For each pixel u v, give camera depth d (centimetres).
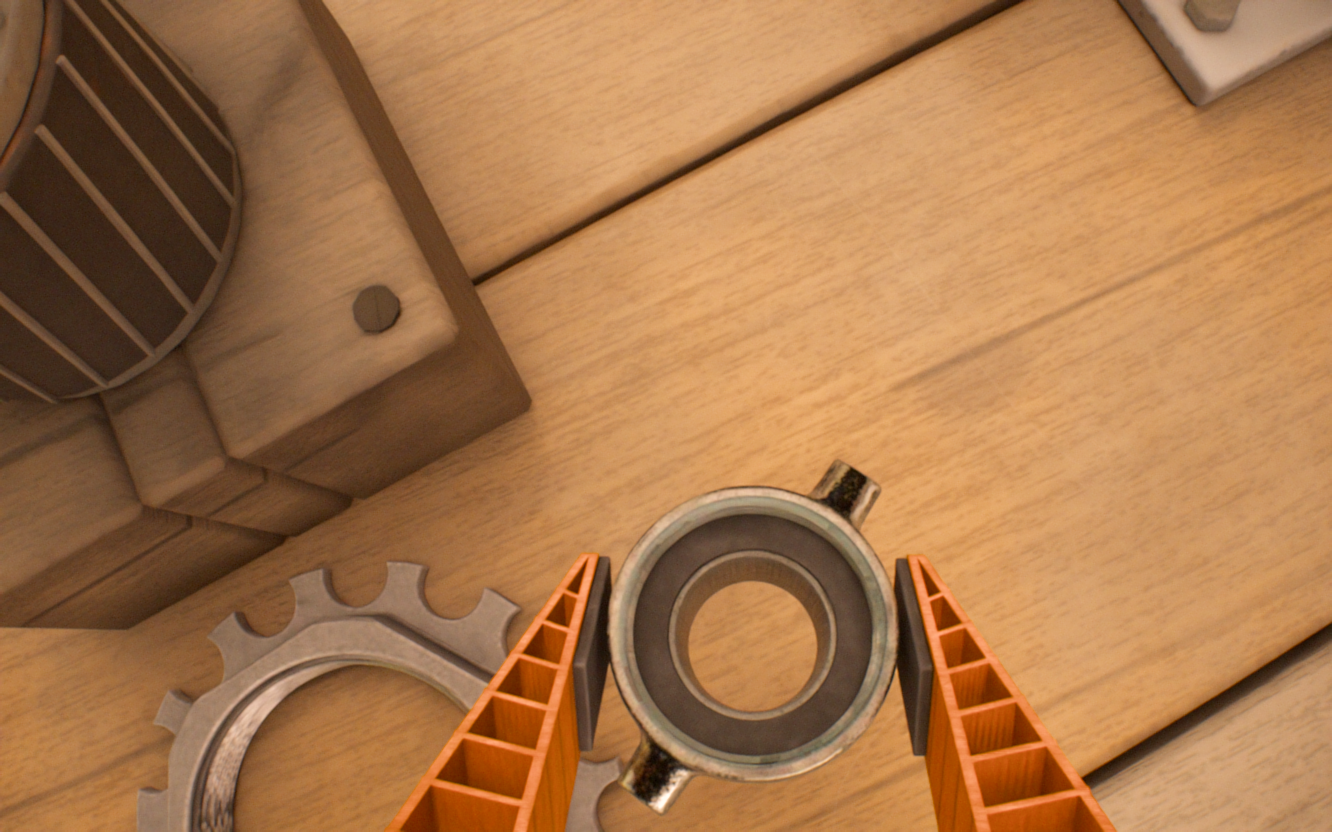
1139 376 28.9
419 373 23.3
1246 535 27.8
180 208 20.4
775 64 31.5
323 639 26.9
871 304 29.9
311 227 23.2
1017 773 14.1
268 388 22.6
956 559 28.3
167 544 25.0
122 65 18.3
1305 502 27.8
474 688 26.4
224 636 28.8
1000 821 13.1
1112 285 29.4
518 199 31.3
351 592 29.5
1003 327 29.4
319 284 22.9
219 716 26.7
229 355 22.8
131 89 18.7
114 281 19.6
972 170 30.4
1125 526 28.1
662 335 30.2
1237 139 29.9
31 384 20.7
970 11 31.7
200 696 29.2
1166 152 30.0
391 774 28.4
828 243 30.3
